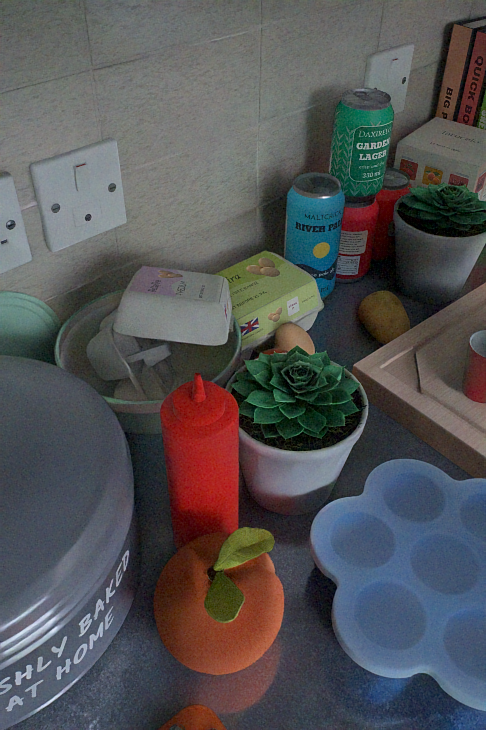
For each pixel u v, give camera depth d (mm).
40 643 411
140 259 707
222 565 448
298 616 511
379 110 704
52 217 593
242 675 477
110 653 488
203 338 570
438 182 840
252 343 701
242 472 617
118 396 608
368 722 454
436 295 808
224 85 666
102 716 455
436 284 794
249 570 460
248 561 467
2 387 498
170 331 569
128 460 486
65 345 632
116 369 588
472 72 871
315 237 746
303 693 468
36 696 445
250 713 458
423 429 641
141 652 489
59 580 402
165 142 651
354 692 469
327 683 473
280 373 541
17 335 630
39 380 517
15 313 619
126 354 630
